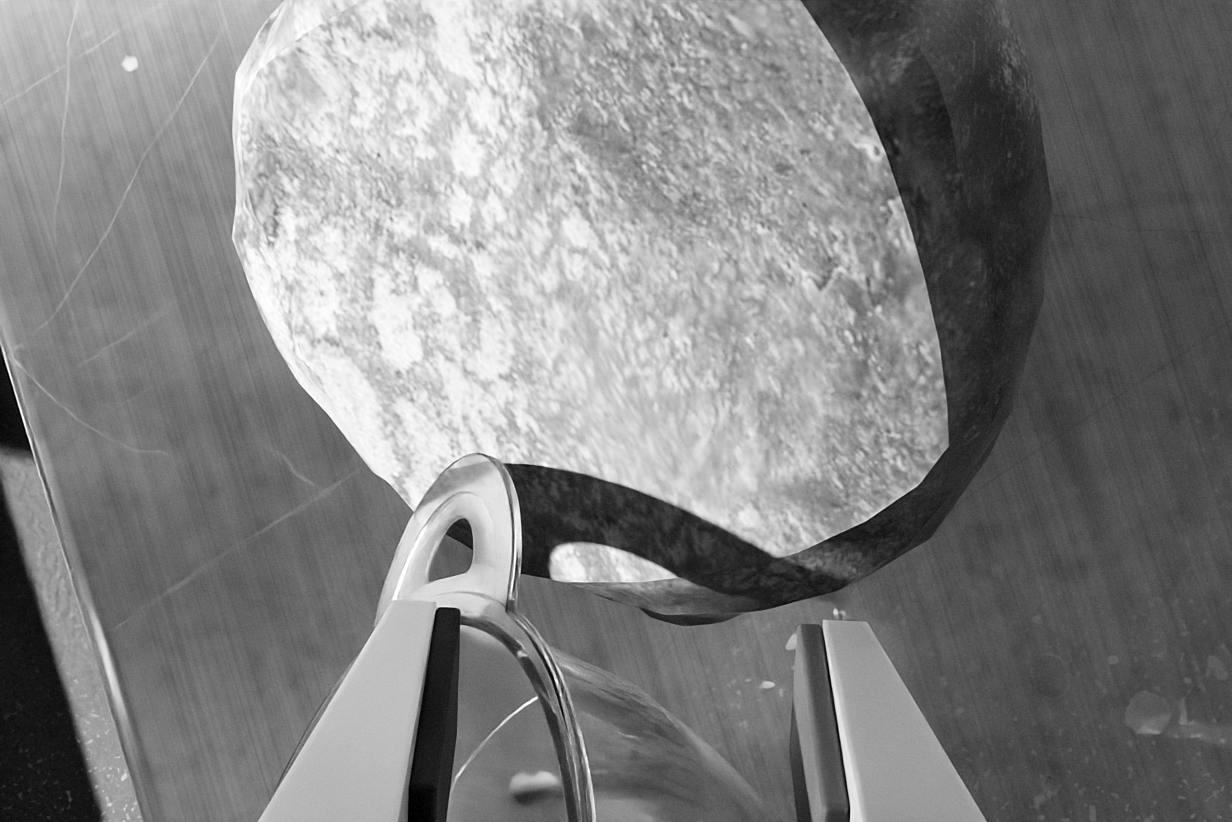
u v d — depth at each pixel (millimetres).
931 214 332
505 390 363
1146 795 405
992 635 406
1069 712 406
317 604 408
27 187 412
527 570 376
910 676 406
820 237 336
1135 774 405
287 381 410
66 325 411
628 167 341
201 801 407
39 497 1212
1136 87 409
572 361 357
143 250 411
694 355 350
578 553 371
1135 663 406
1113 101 409
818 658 234
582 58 337
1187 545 407
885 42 325
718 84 332
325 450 409
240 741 408
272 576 409
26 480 1212
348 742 211
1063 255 409
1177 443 407
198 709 408
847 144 329
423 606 239
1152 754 405
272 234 367
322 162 359
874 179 330
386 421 373
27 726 1208
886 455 347
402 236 359
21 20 413
